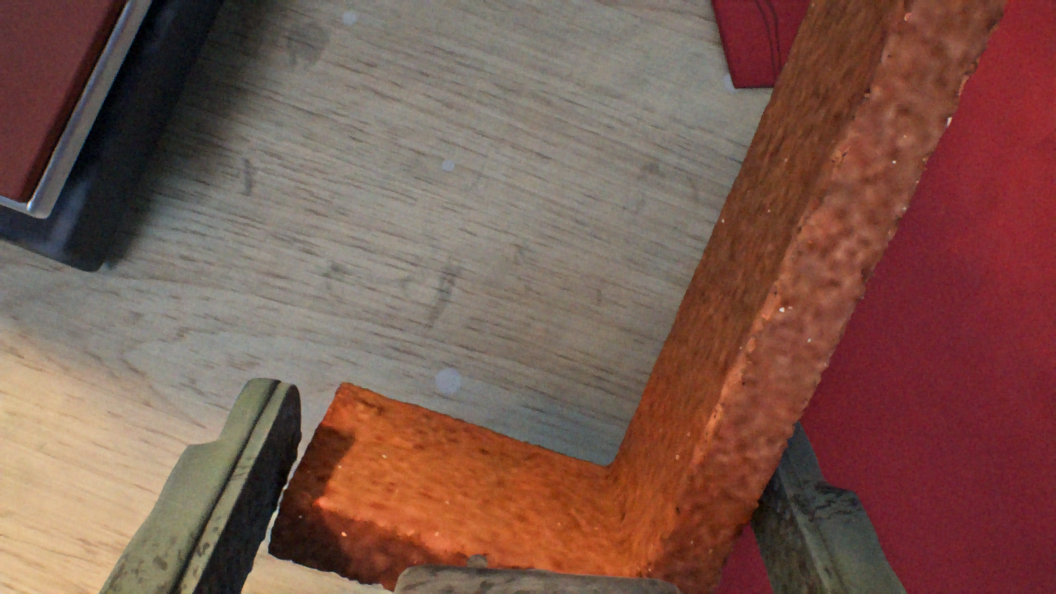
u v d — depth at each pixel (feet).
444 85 1.316
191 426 1.219
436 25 1.330
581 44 1.337
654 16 1.350
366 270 1.266
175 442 1.215
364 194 1.283
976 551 1.230
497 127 1.310
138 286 1.246
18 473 1.198
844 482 1.236
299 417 0.607
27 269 1.242
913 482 1.241
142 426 1.216
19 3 0.894
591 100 1.323
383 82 1.312
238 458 0.510
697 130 1.324
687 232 1.298
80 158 1.088
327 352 1.245
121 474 1.204
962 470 1.247
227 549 0.460
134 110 1.128
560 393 1.252
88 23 0.894
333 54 1.315
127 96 1.110
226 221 1.267
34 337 1.228
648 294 1.281
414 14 1.332
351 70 1.313
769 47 1.335
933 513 1.236
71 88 0.888
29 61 0.885
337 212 1.277
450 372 1.249
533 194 1.296
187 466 0.496
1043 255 1.305
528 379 1.253
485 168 1.299
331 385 1.238
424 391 1.243
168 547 0.436
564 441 1.241
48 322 1.232
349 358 1.245
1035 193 1.320
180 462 0.500
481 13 1.337
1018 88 1.346
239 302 1.250
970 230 1.305
